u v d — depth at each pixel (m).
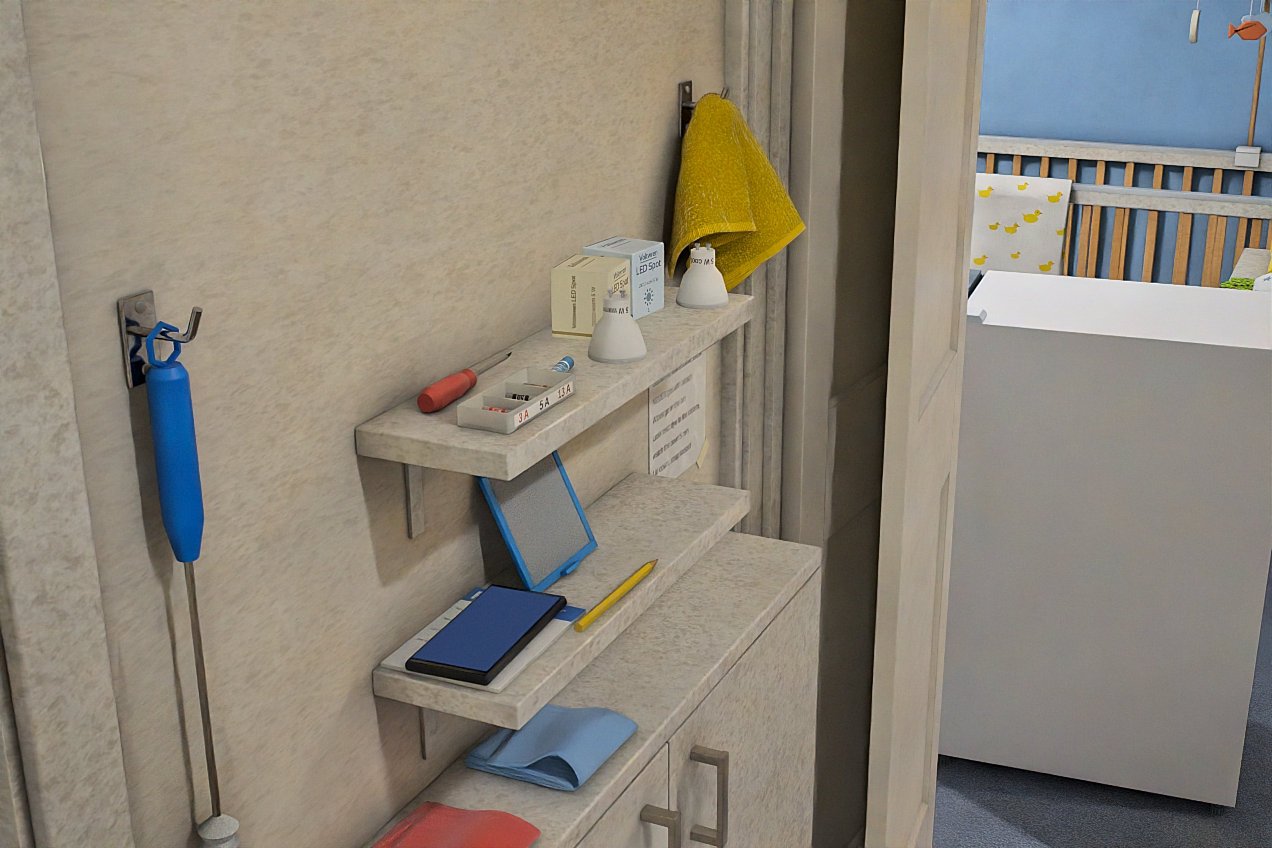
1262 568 2.602
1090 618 2.736
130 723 0.974
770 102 1.740
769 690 1.672
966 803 2.816
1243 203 3.613
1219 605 2.648
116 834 0.953
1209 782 2.755
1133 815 2.777
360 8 1.086
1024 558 2.744
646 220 1.559
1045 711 2.822
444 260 1.230
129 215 0.913
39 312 0.840
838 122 1.855
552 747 1.317
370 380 1.160
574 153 1.401
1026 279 2.917
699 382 1.740
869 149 1.947
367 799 1.237
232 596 1.048
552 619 1.288
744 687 1.596
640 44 1.492
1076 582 2.724
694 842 1.525
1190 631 2.680
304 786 1.156
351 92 1.090
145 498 0.958
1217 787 2.753
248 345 1.027
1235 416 2.539
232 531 1.039
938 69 1.830
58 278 0.870
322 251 1.085
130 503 0.947
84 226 0.882
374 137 1.122
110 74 0.884
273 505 1.075
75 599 0.894
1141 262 4.401
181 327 0.966
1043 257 3.828
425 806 1.272
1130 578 2.688
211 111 0.964
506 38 1.268
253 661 1.079
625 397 1.260
